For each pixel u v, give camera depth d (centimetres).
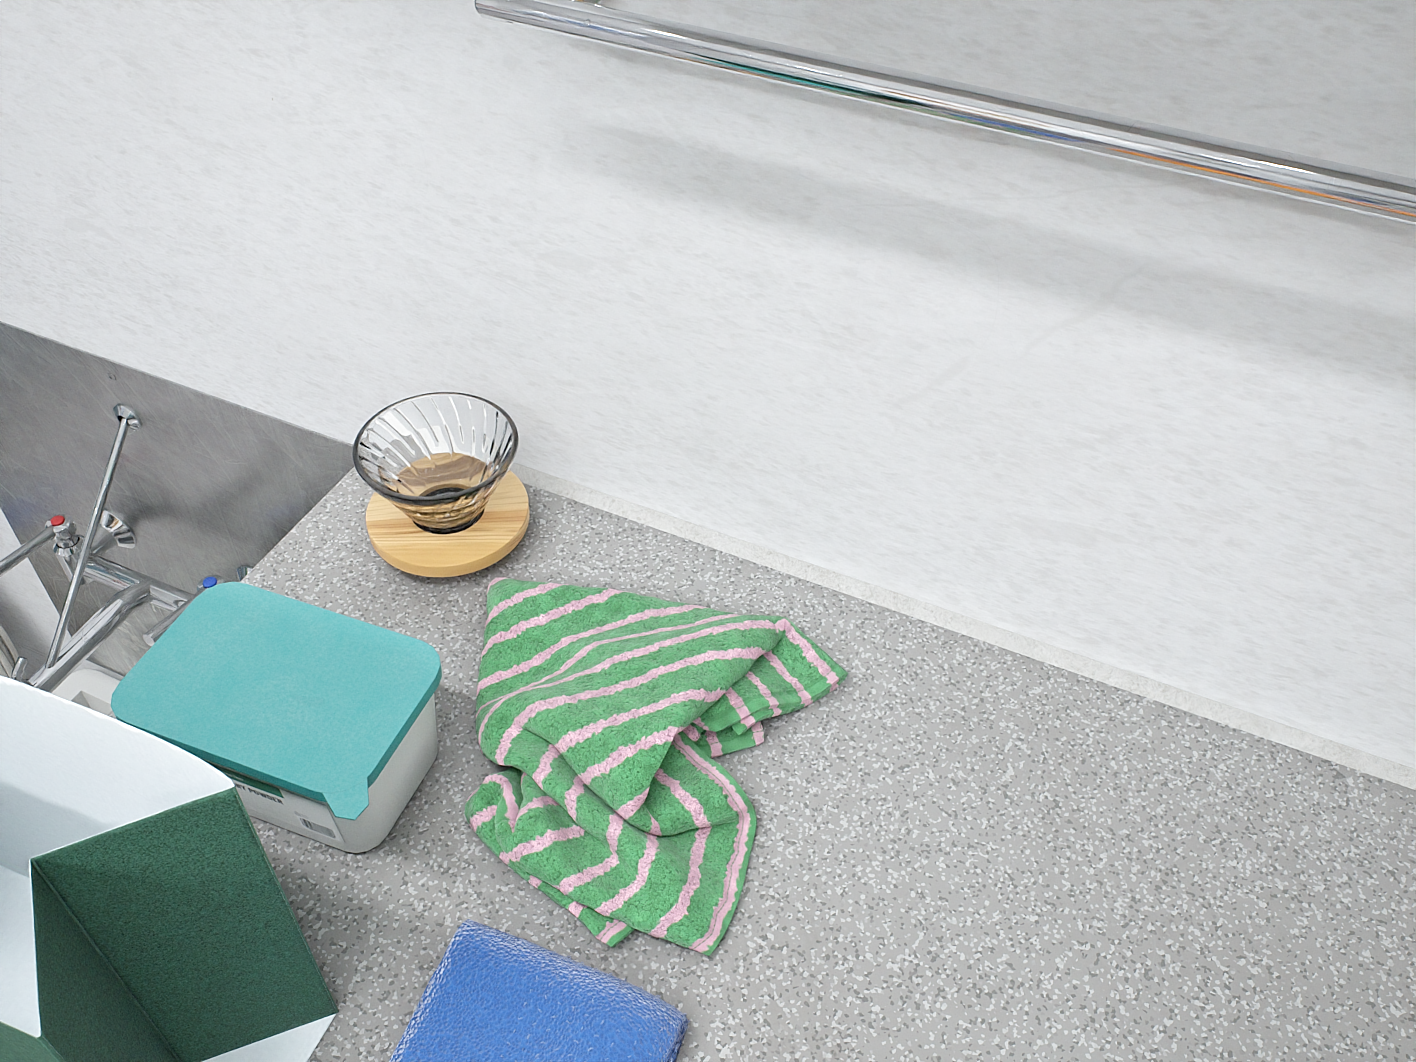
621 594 86.2
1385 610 72.2
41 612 162.3
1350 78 54.6
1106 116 53.5
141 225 98.8
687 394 85.0
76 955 51.3
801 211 71.3
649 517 94.5
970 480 79.2
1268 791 78.4
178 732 69.3
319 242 91.0
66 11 86.4
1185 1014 68.0
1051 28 58.7
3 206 105.2
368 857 73.9
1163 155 52.8
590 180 76.4
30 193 102.3
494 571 90.6
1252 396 66.8
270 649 73.7
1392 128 55.2
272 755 68.4
